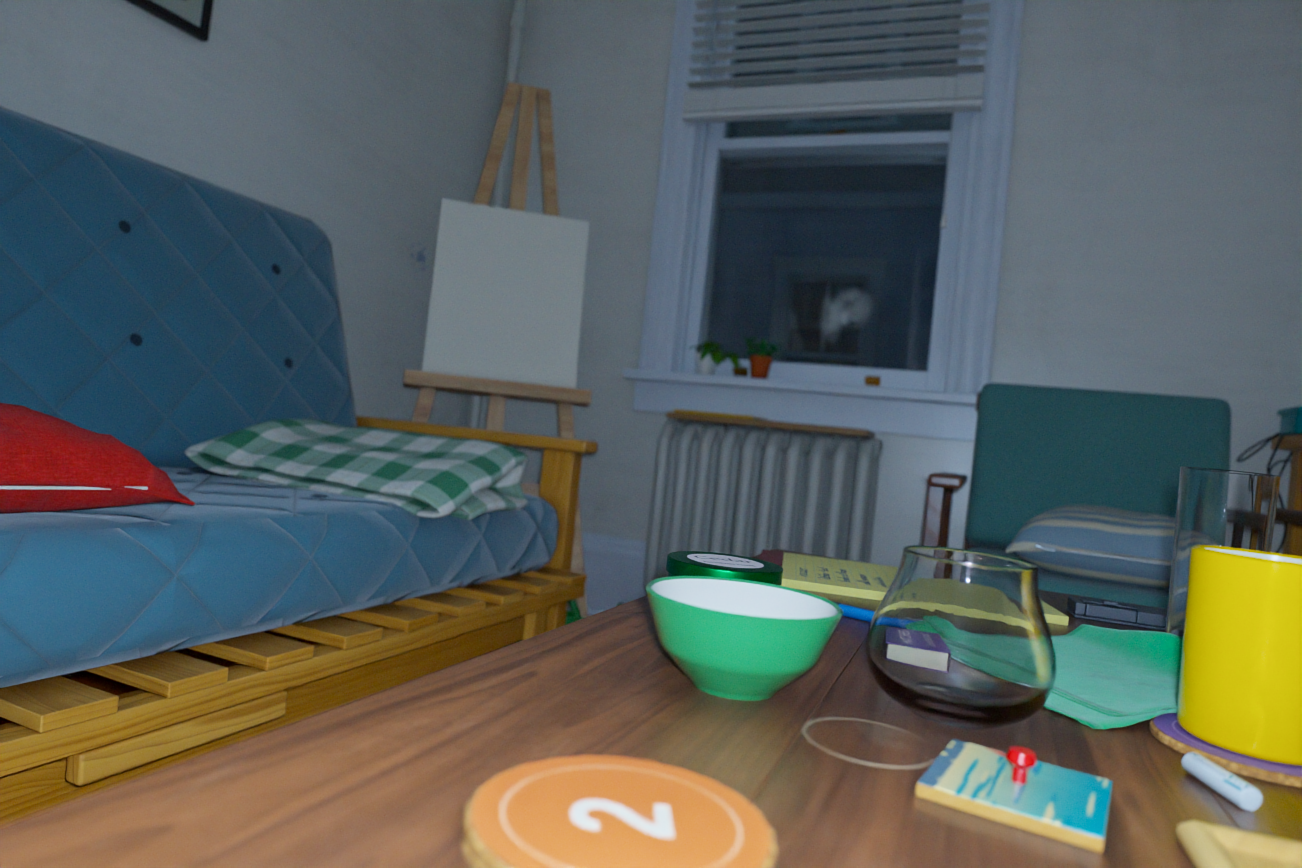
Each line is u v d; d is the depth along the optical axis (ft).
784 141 8.270
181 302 4.812
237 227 5.339
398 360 8.108
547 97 7.608
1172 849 0.992
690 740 1.201
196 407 4.753
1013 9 7.307
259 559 3.088
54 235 4.168
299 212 6.777
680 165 8.459
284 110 6.527
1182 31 6.853
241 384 5.095
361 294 7.544
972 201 7.374
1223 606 1.364
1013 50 7.290
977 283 7.335
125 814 0.807
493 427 7.065
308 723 1.099
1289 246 6.507
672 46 8.532
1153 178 6.896
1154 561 4.538
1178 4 6.872
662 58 8.646
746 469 7.284
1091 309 7.035
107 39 5.163
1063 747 1.344
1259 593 1.320
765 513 7.206
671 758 1.125
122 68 5.276
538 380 7.147
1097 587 4.596
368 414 7.783
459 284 7.101
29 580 2.318
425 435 5.009
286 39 6.470
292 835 0.810
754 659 1.343
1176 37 6.869
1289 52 6.554
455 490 4.124
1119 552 4.629
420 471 4.261
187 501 2.810
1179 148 6.831
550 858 0.759
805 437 7.366
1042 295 7.186
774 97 7.902
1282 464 6.465
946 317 7.528
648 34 8.719
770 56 8.100
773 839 0.852
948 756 1.192
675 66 8.510
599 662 1.556
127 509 2.895
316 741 1.043
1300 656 1.289
